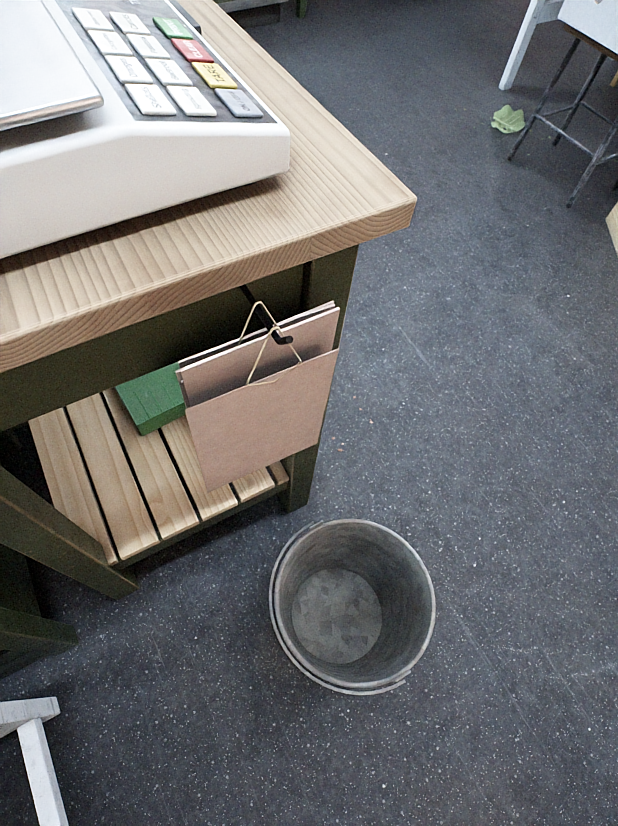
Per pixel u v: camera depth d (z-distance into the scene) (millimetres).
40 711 831
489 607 1043
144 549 879
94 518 892
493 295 1512
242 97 360
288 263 386
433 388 1326
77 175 307
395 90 2127
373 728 924
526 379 1353
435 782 884
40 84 287
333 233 383
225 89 361
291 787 873
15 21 328
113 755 889
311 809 858
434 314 1463
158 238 362
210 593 1040
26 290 332
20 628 760
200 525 929
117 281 339
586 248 1640
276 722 924
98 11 392
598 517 1154
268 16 2389
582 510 1162
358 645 985
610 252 1634
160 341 449
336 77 2168
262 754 897
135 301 340
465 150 1910
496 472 1205
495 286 1532
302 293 497
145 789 865
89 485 925
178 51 391
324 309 460
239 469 591
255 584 1052
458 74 2222
